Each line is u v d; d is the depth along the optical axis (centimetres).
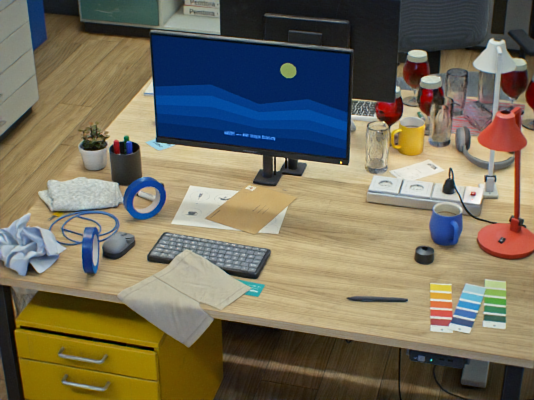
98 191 307.3
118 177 314.9
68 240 290.8
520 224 287.2
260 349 369.1
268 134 290.3
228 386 352.7
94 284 273.1
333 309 263.5
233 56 281.4
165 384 288.0
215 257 280.2
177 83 289.8
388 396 348.1
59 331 284.5
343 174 325.2
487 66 304.5
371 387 351.9
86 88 551.9
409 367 360.5
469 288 270.3
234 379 355.7
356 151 337.8
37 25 594.1
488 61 304.5
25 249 278.0
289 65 278.5
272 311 262.9
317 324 258.3
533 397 347.4
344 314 261.7
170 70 288.3
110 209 304.5
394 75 321.1
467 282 273.0
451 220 282.9
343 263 280.6
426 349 252.7
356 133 348.4
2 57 479.7
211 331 326.1
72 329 283.1
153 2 590.3
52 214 302.0
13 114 496.9
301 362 363.0
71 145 498.3
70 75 565.9
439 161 331.9
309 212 302.6
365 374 357.6
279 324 260.3
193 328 267.0
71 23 629.3
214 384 337.8
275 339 373.8
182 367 301.3
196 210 303.6
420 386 352.2
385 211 302.8
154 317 267.5
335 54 273.7
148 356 278.2
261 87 283.8
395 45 316.3
